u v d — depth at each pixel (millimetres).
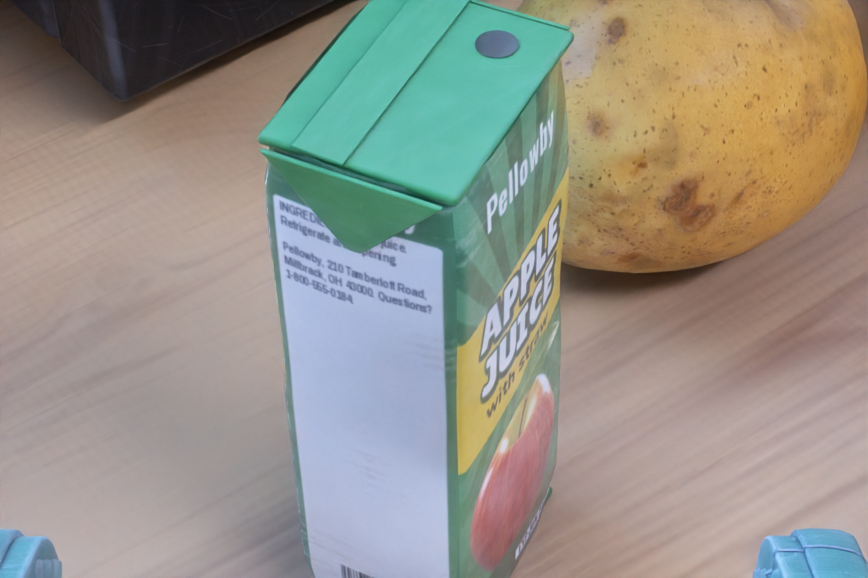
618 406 422
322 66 316
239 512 403
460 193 295
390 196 297
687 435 416
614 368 430
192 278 450
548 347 363
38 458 414
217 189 471
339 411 340
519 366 348
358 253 310
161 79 472
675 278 448
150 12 458
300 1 488
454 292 308
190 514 403
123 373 430
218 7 471
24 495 407
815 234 458
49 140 483
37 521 402
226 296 446
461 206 298
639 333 437
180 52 471
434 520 351
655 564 393
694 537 398
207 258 454
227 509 404
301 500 366
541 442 379
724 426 418
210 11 470
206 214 465
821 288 446
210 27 473
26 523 402
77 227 462
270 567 394
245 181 472
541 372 363
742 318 440
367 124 305
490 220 308
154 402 424
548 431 382
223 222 463
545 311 354
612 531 399
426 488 345
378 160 300
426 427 333
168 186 471
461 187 296
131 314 442
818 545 225
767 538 232
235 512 403
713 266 451
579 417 420
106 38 456
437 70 315
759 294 445
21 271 452
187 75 500
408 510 351
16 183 473
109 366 432
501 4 519
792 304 442
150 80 470
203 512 403
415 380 325
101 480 410
